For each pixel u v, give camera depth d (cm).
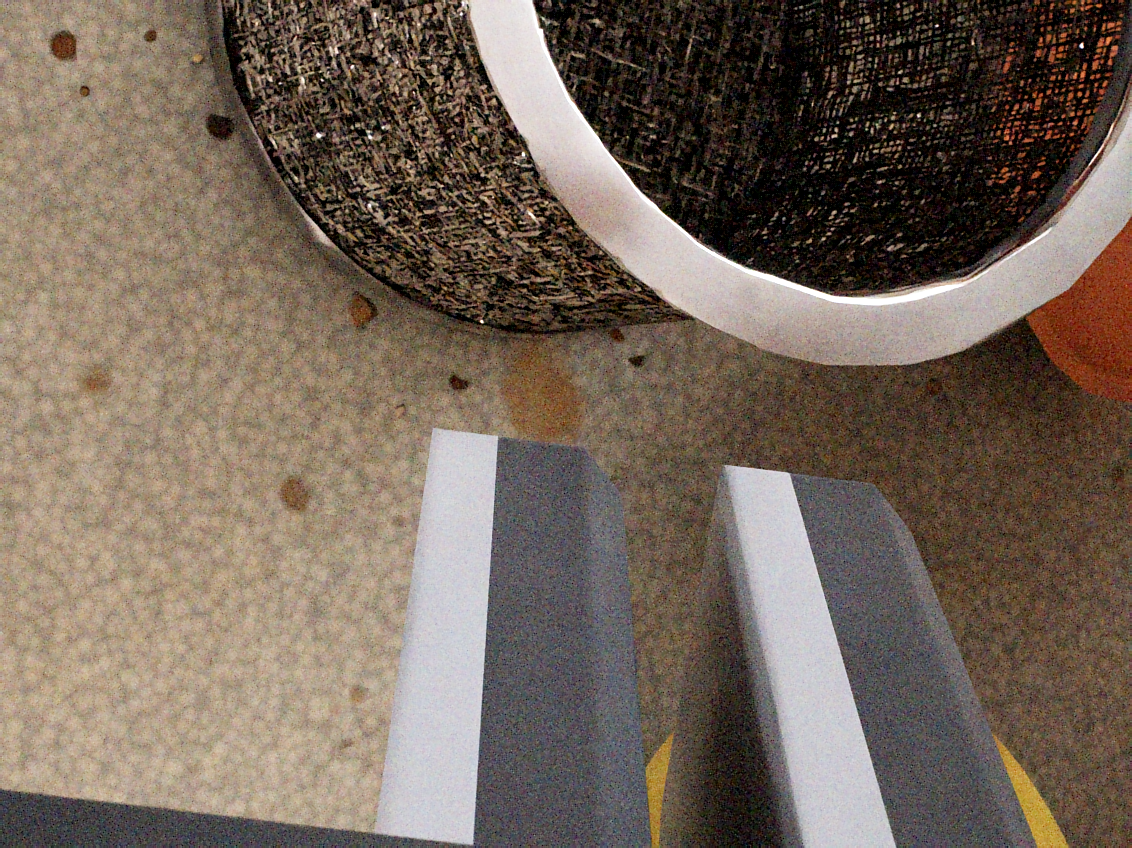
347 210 24.7
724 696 10.8
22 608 24.3
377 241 24.9
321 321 25.9
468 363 26.7
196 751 25.2
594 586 10.2
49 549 24.4
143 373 24.9
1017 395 30.3
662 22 27.4
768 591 10.4
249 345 25.5
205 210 25.2
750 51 28.0
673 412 27.9
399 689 9.0
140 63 24.9
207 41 25.3
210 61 25.3
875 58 27.2
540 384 27.1
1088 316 30.0
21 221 24.3
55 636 24.5
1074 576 30.8
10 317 24.3
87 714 24.6
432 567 10.1
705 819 10.9
